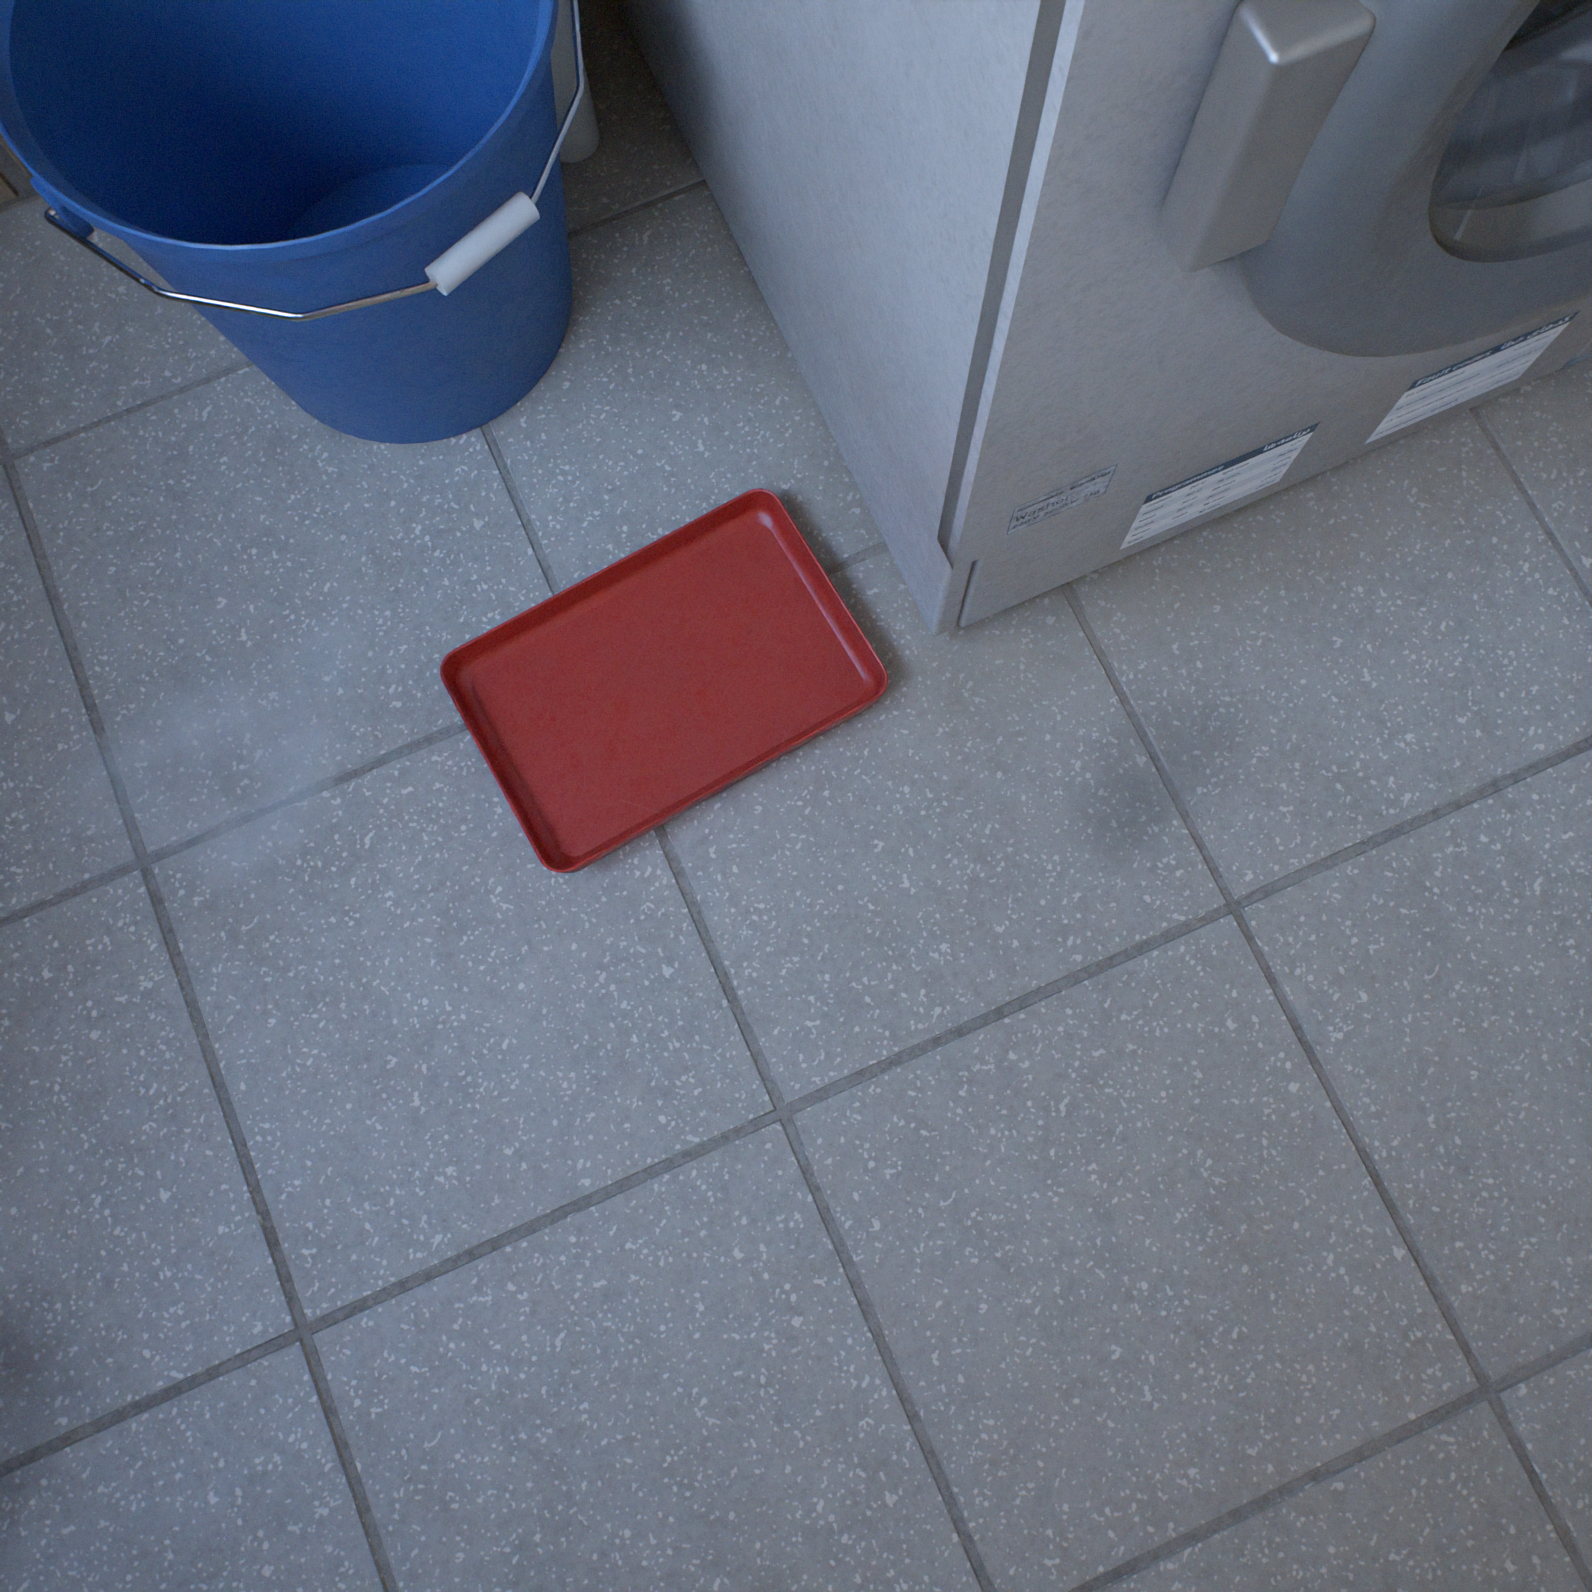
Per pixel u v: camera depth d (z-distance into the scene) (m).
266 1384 0.775
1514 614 0.867
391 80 0.886
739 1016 0.820
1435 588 0.872
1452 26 0.380
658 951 0.827
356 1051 0.817
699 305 0.927
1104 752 0.851
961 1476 0.758
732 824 0.845
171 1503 0.762
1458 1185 0.789
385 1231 0.793
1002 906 0.830
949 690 0.862
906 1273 0.783
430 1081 0.812
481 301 0.776
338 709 0.865
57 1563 0.756
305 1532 0.757
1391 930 0.823
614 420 0.908
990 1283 0.781
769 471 0.898
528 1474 0.762
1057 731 0.854
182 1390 0.777
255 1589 0.751
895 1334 0.776
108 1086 0.814
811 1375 0.771
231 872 0.843
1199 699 0.858
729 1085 0.808
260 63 0.847
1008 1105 0.803
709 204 0.944
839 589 0.879
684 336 0.921
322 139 0.911
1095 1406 0.765
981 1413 0.766
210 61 0.823
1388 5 0.379
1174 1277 0.780
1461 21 0.379
